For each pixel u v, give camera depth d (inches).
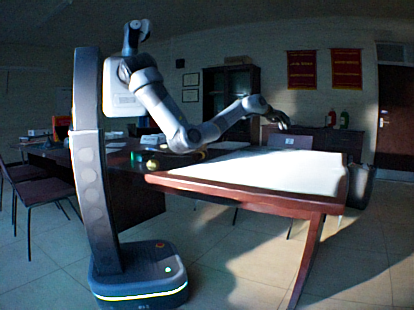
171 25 155.02
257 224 77.08
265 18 139.46
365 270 46.52
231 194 29.89
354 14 111.33
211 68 153.56
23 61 145.95
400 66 107.74
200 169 40.37
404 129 115.22
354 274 45.78
